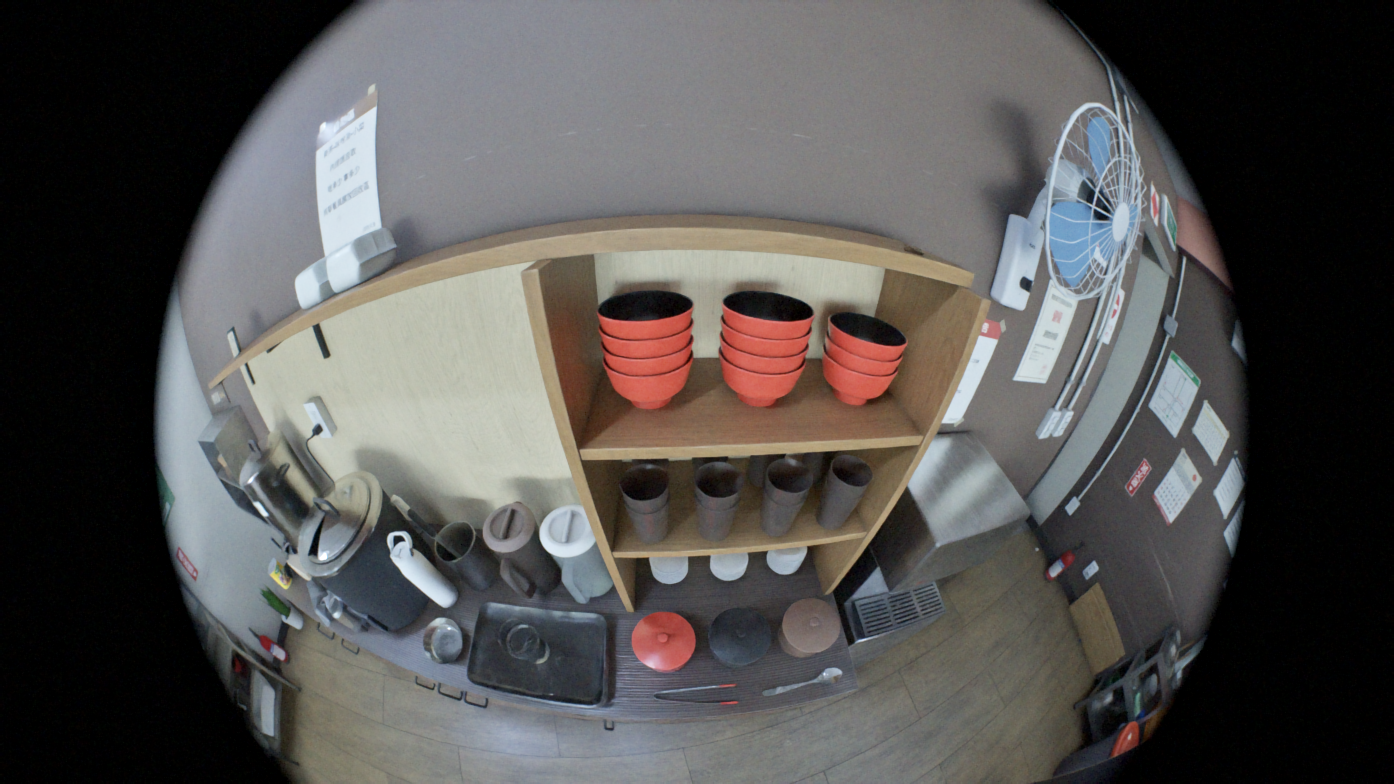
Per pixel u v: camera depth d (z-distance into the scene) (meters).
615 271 0.460
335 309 0.245
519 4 0.148
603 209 0.413
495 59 0.215
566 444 0.370
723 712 0.529
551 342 0.293
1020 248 0.397
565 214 0.410
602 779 0.824
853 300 0.512
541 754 0.867
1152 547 0.533
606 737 0.995
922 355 0.412
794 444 0.404
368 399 0.532
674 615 0.630
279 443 0.443
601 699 0.501
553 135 0.328
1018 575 1.478
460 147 0.301
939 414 0.388
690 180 0.398
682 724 1.077
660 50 0.260
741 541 0.561
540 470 0.705
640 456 0.397
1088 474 1.236
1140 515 0.704
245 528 0.574
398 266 0.323
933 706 0.996
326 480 0.689
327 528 0.401
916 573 0.574
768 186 0.408
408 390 0.537
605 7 0.192
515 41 0.202
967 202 0.397
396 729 0.677
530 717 1.005
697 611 0.720
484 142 0.308
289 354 0.396
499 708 1.000
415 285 0.262
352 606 0.421
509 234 0.354
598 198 0.402
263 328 0.327
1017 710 0.776
